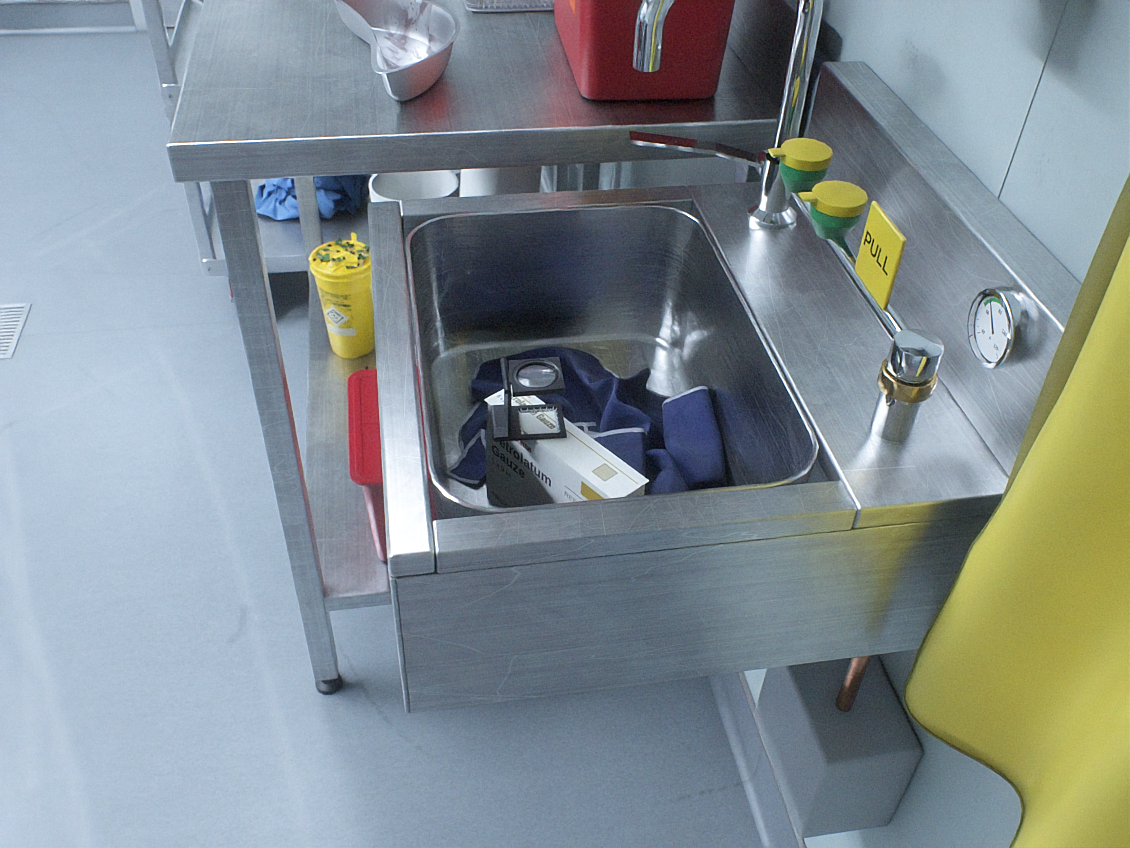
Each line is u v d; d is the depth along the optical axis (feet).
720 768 4.878
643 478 2.461
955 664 2.359
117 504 6.024
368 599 4.705
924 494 2.285
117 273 7.835
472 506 2.212
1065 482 1.900
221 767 4.788
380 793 4.719
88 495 6.071
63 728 4.911
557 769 4.843
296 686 5.134
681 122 3.377
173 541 5.824
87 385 6.827
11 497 6.036
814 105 3.205
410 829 4.595
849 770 3.124
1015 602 2.146
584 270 3.327
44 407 6.646
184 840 4.520
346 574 4.761
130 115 9.874
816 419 2.466
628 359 3.406
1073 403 1.822
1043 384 2.000
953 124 2.692
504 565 2.161
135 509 6.000
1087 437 1.824
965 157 2.650
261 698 5.075
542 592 2.241
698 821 4.673
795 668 3.347
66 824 4.555
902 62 2.926
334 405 5.662
